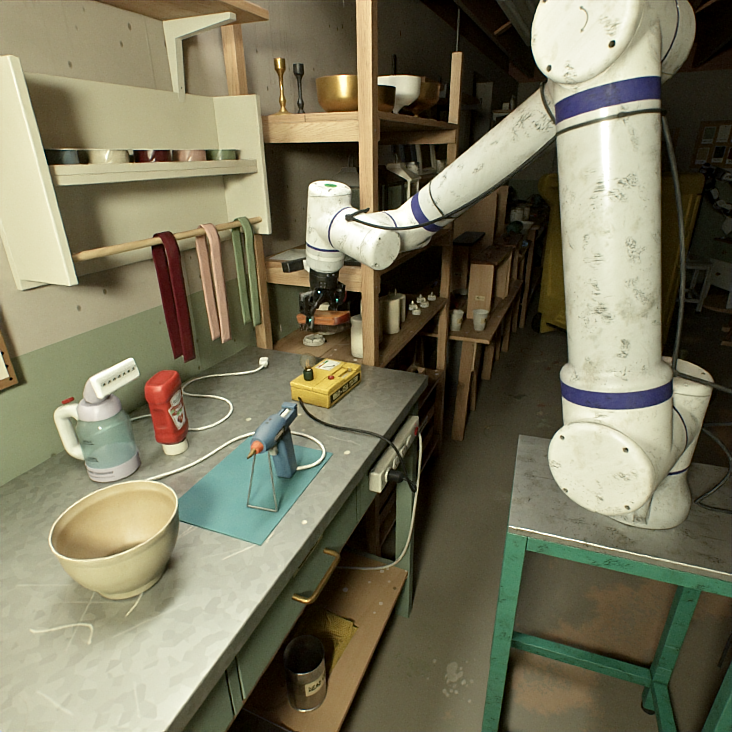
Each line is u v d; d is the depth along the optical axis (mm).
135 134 1061
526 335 4166
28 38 855
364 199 1264
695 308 4802
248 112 1228
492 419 2877
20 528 807
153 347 1216
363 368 1383
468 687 1446
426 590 1765
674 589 1758
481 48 4410
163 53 1116
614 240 657
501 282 2961
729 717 916
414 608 1696
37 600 676
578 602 1712
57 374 995
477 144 938
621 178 634
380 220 1065
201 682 570
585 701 1406
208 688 584
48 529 804
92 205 993
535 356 3743
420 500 2218
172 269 1047
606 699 1411
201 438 1053
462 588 1771
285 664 1184
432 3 3087
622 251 658
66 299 989
